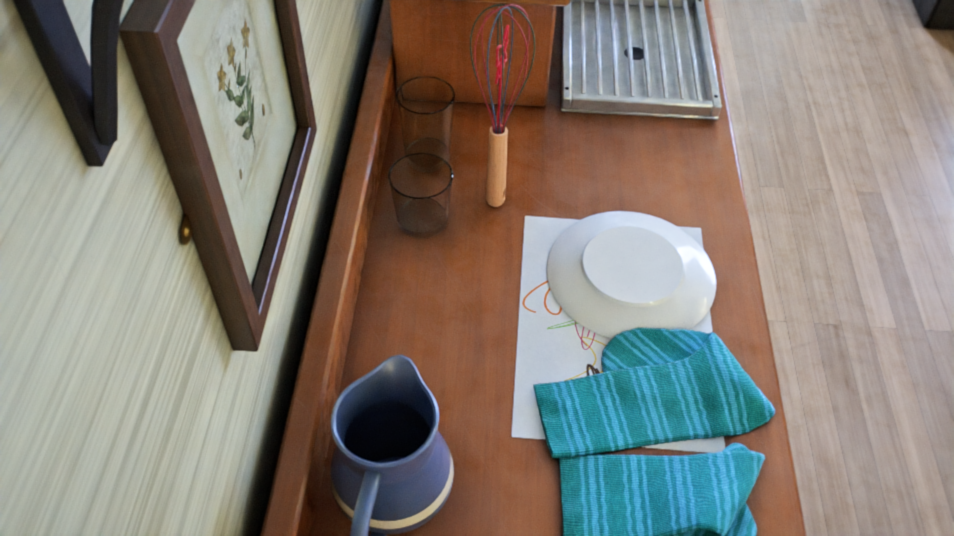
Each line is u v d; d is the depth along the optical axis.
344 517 0.811
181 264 0.568
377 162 1.059
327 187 1.017
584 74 1.190
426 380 0.906
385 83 1.102
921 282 2.127
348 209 0.962
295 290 0.889
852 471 1.806
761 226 2.236
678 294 0.963
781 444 0.865
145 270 0.511
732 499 0.802
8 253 0.369
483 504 0.820
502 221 1.048
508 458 0.851
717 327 0.954
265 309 0.700
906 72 2.644
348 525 0.806
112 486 0.484
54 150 0.401
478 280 0.991
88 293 0.442
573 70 1.226
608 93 1.196
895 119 2.507
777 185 2.331
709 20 1.313
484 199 1.071
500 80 0.920
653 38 1.276
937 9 2.727
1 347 0.368
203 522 0.643
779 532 0.807
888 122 2.498
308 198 0.922
